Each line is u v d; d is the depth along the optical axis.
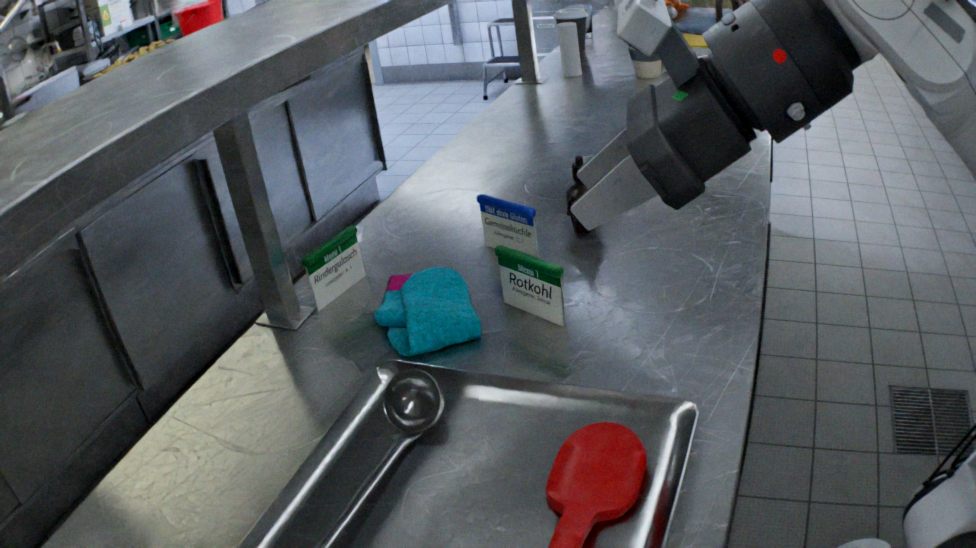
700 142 0.425
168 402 2.334
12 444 1.632
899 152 3.290
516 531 0.602
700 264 0.938
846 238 2.631
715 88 0.420
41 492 1.742
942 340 1.980
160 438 0.773
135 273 2.082
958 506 0.766
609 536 0.580
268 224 0.894
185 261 2.292
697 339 0.801
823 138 3.548
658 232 1.030
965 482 0.776
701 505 0.592
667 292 0.893
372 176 3.399
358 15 0.786
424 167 1.373
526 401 0.751
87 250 1.885
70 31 4.272
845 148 3.403
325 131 2.980
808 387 1.950
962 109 0.339
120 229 2.008
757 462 1.746
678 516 0.587
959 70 0.321
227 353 0.913
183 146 0.565
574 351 0.819
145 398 2.229
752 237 0.979
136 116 0.541
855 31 0.367
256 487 0.691
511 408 0.747
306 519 0.643
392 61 5.394
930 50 0.327
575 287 0.935
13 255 0.414
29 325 1.699
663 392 0.734
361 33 0.796
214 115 0.596
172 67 0.722
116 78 0.761
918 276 2.315
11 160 0.525
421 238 1.117
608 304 0.891
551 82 1.766
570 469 0.635
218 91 0.596
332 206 3.084
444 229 1.132
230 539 0.629
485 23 4.949
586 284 0.938
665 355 0.786
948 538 0.750
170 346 2.248
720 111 0.412
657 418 0.696
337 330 0.927
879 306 2.212
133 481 0.710
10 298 1.631
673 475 0.621
